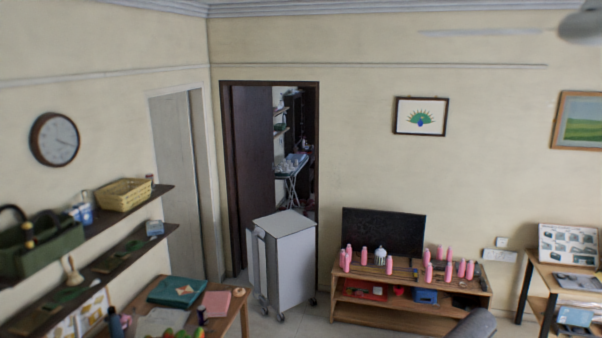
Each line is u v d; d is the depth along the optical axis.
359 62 3.062
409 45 2.928
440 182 3.193
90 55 2.068
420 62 2.945
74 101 1.986
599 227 2.975
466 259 3.344
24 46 1.689
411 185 3.265
